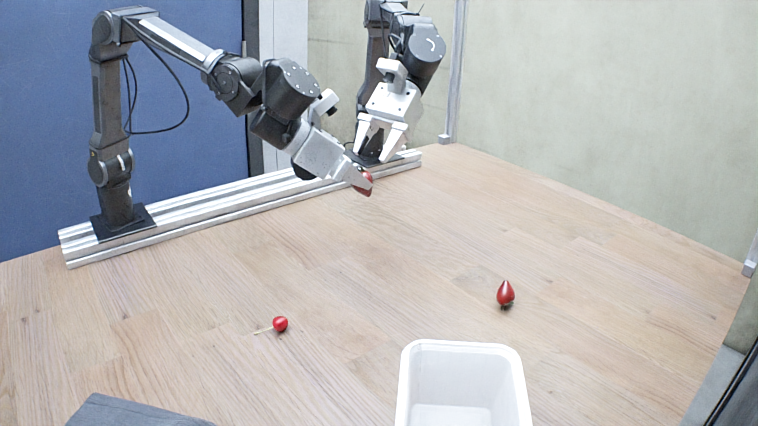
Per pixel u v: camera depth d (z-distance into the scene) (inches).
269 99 24.01
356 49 129.57
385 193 46.69
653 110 71.31
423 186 48.54
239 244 37.09
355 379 25.00
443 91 108.77
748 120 58.20
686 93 65.67
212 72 25.25
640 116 73.57
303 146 25.55
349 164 26.18
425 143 117.90
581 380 24.74
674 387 23.47
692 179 68.37
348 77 135.62
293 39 56.36
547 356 26.70
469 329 29.03
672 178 71.38
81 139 44.32
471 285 33.33
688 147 67.72
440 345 22.13
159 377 23.81
